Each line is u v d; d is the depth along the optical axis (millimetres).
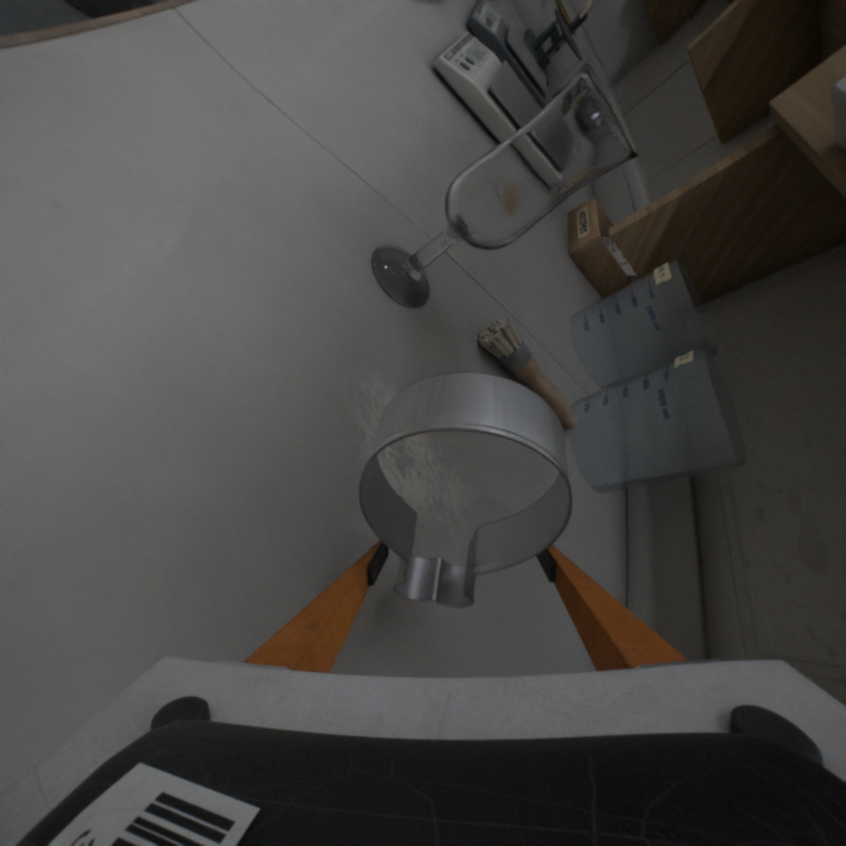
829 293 410
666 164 760
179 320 189
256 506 192
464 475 295
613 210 787
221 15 265
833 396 362
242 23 277
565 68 1167
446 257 362
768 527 354
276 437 209
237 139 243
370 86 374
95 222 172
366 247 296
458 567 202
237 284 217
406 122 398
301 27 327
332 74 336
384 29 438
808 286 431
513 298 423
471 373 114
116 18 211
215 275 209
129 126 196
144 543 154
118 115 193
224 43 259
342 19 379
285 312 233
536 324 441
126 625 141
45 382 144
